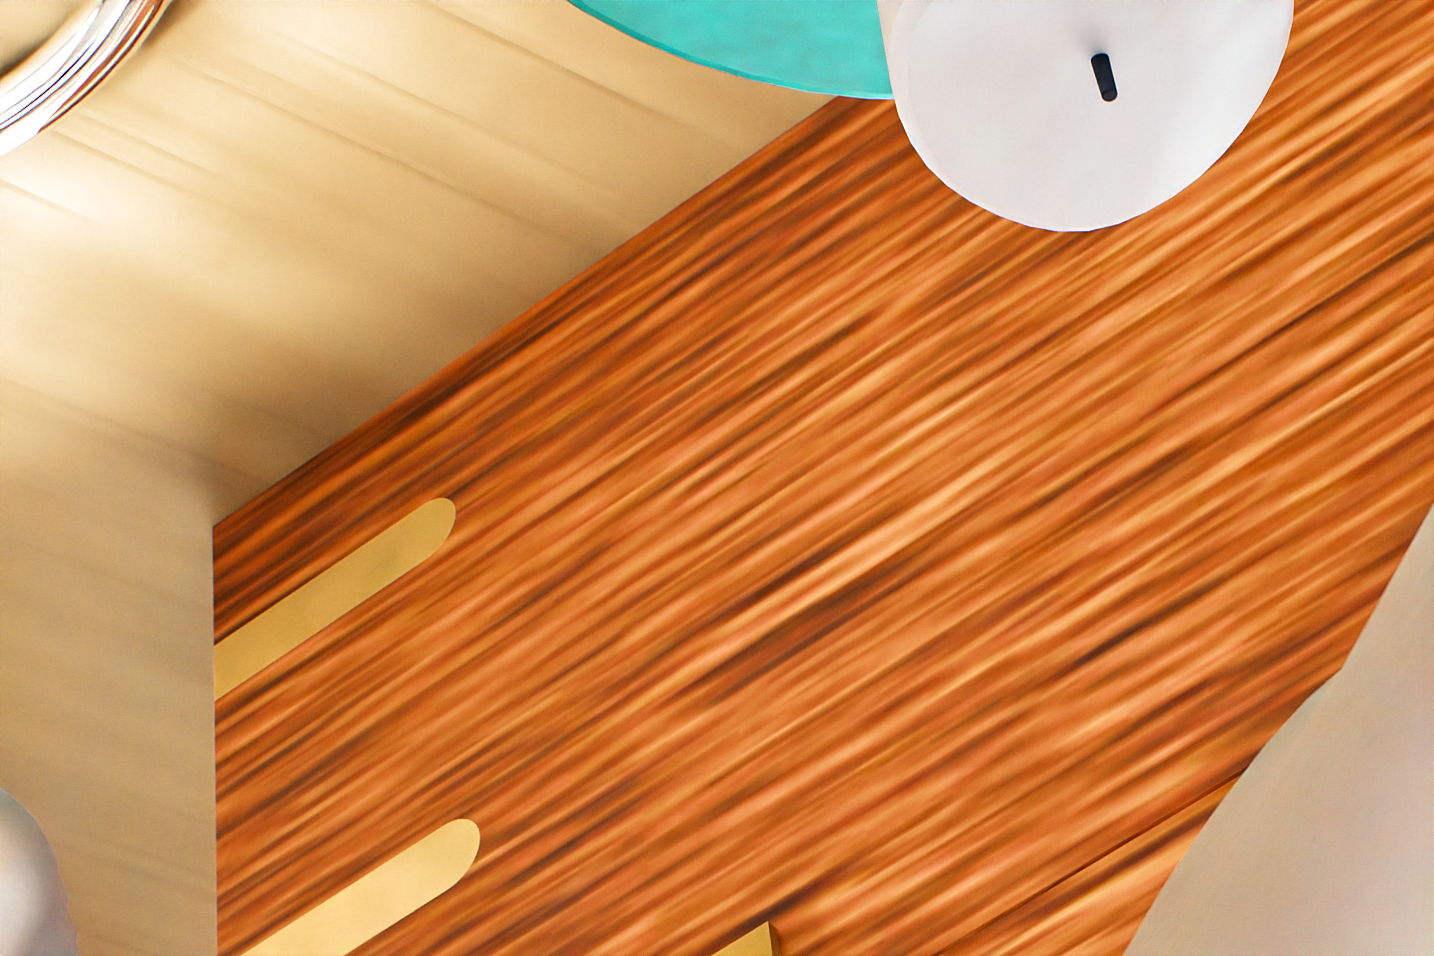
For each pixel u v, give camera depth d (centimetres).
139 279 31.4
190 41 30.0
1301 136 27.5
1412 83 27.1
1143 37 13.0
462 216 31.5
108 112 30.3
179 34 29.9
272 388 32.4
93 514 33.0
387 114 30.7
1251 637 25.1
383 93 30.6
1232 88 13.3
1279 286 26.8
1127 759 25.2
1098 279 28.0
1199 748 24.9
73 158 30.5
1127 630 25.8
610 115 31.0
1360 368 25.9
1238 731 24.7
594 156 31.3
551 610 29.7
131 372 32.0
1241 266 27.1
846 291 29.7
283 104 30.5
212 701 34.6
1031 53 12.9
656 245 31.6
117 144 30.5
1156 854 24.6
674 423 30.1
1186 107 13.2
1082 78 13.0
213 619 34.0
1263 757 6.3
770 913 26.4
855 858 26.2
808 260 30.2
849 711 27.1
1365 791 5.1
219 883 30.4
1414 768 5.0
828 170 30.7
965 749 26.2
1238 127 13.4
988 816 25.7
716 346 30.3
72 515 33.0
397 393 32.6
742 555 28.7
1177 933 5.6
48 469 32.6
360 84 30.5
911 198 29.9
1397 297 26.0
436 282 31.9
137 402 32.3
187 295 31.6
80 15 29.3
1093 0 12.7
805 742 27.2
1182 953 5.5
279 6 29.9
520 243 31.7
